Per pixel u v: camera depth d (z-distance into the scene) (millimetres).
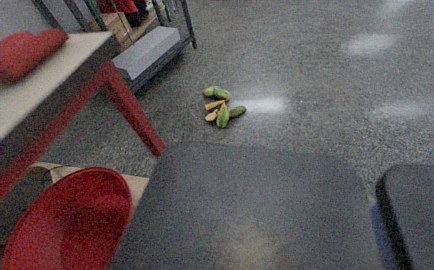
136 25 2074
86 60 312
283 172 358
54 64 313
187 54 1945
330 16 1983
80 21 1050
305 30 1887
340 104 1253
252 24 2136
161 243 314
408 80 1291
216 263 286
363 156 1015
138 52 1591
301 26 1947
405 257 270
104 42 344
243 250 291
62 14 1746
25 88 278
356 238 284
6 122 233
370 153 1019
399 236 284
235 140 1202
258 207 326
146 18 2184
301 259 274
